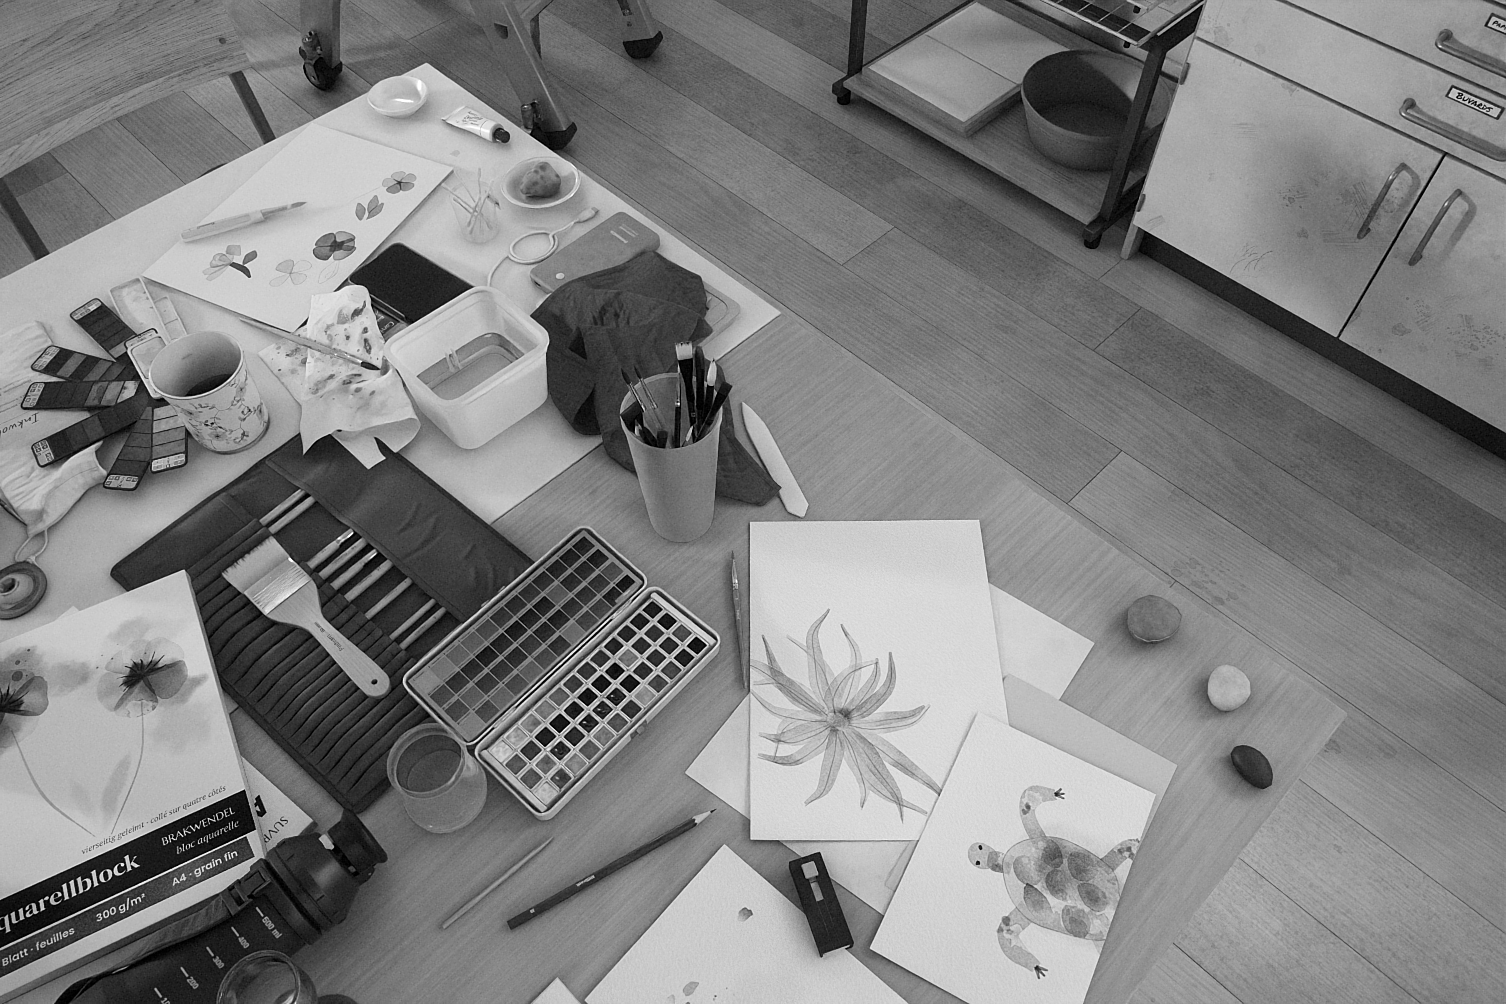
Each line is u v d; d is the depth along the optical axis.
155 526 1.046
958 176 2.473
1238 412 2.072
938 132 2.456
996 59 2.556
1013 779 0.891
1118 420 2.064
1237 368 2.135
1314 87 1.796
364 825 0.818
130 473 1.065
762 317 1.196
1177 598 0.990
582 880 0.845
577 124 2.595
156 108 2.651
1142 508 1.949
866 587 0.998
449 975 0.813
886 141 2.547
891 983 0.807
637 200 2.437
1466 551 1.890
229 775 0.878
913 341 2.185
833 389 1.136
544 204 1.279
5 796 0.870
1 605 0.996
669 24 2.830
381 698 0.932
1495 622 1.811
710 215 2.406
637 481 1.071
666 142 2.553
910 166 2.494
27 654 0.943
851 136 2.559
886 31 2.802
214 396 1.029
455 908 0.841
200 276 1.236
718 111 2.618
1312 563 1.880
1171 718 0.923
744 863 0.855
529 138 1.378
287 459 1.086
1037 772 0.894
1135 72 2.426
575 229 1.280
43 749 0.893
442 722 0.904
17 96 1.507
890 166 2.495
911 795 0.886
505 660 0.938
